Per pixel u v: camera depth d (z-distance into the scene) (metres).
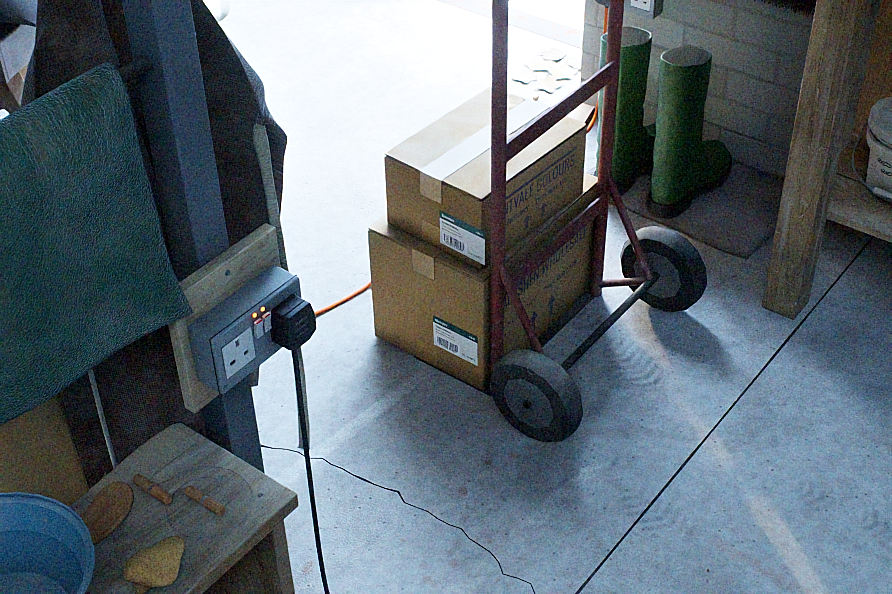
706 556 2.043
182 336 1.471
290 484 2.177
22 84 2.811
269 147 1.590
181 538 1.455
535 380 2.146
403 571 2.030
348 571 2.032
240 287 1.524
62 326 1.315
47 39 1.317
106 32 1.352
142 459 1.598
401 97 3.159
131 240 1.364
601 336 2.458
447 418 2.293
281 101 3.154
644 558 2.042
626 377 2.368
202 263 1.479
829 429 2.256
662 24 2.843
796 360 2.396
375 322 2.438
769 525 2.090
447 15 3.491
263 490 1.556
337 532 2.094
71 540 1.384
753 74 2.765
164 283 1.413
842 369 2.375
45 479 1.648
